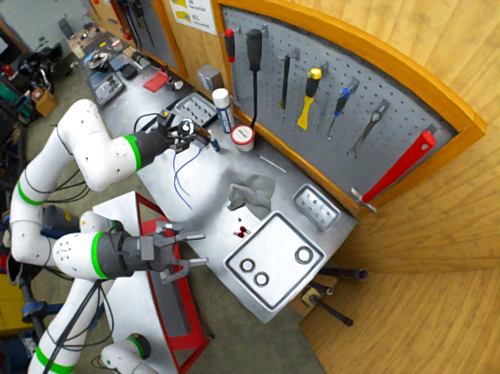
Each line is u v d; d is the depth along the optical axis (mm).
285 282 720
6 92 2034
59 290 1507
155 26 804
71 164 2119
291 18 327
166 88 1151
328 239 769
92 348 1283
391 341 476
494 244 270
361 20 257
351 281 1244
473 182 269
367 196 506
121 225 992
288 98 568
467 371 174
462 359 208
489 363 144
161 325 823
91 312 375
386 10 210
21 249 341
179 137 582
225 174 899
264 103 685
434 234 455
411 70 233
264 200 809
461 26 137
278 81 541
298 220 806
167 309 1196
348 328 782
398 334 476
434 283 507
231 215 831
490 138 196
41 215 457
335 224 789
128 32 1001
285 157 912
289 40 394
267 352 1308
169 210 854
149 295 866
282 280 724
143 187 1906
